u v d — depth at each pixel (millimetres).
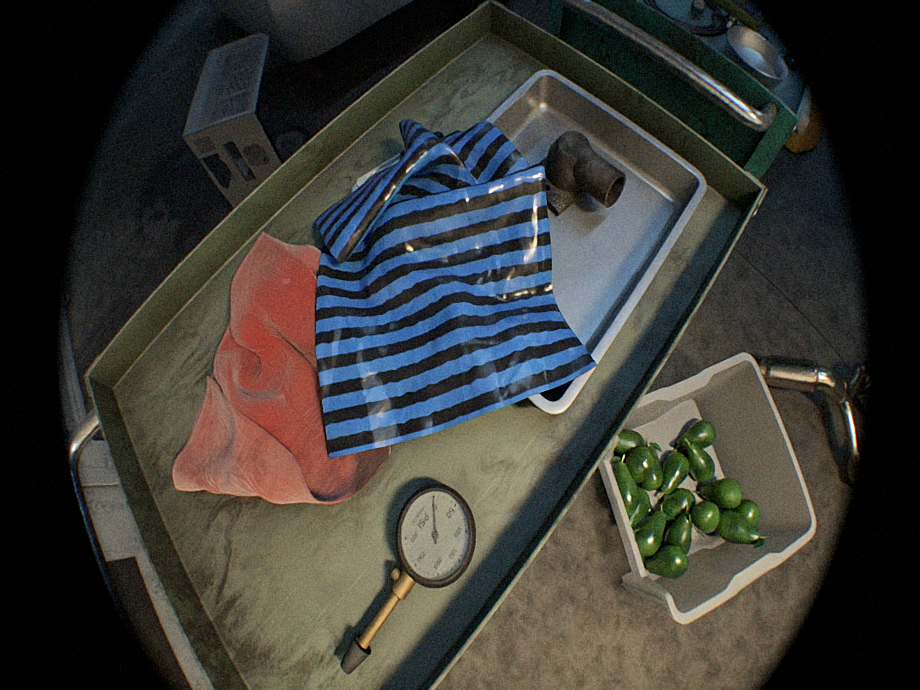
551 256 354
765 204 1386
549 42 463
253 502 326
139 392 367
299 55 1338
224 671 264
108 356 346
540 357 315
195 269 385
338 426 329
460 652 247
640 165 415
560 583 1007
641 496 981
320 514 320
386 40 1823
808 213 1368
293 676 278
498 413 342
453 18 1858
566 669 934
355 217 343
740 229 346
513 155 371
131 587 804
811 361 970
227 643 287
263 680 277
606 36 582
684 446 1049
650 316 365
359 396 333
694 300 352
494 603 260
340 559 308
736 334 1213
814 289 1253
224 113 1081
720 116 518
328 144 434
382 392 333
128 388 369
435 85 490
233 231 399
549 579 1012
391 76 445
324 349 338
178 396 363
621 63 593
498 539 307
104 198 1627
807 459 1060
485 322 332
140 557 898
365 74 1738
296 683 276
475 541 287
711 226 397
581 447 328
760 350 1189
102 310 1392
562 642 957
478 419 341
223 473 309
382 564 305
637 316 366
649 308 368
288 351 364
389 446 329
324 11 1238
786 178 1430
